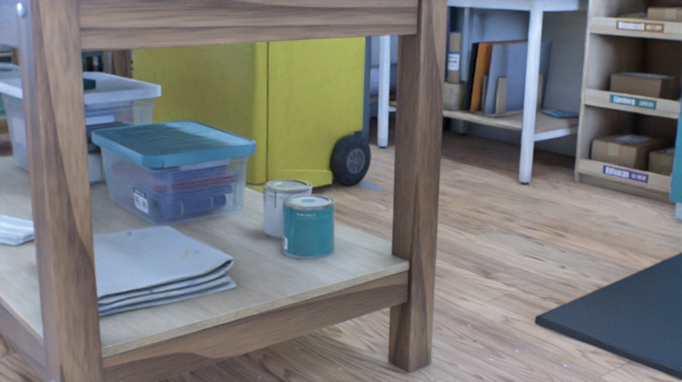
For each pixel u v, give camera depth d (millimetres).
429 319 1736
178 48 3104
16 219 1855
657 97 3130
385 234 2651
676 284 2191
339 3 1425
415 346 1726
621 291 2139
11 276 1562
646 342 1841
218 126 2994
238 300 1467
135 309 1421
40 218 1185
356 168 3245
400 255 1694
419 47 1559
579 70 3747
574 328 1912
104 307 1382
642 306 2042
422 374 1729
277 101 2888
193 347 1383
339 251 1731
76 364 1238
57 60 1124
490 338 1904
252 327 1455
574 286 2226
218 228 1874
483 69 3545
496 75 3490
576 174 3325
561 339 1901
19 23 1131
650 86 3141
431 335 1751
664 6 3344
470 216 2858
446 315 2030
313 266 1641
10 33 1204
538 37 3140
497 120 3456
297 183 1850
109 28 1174
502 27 4055
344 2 1432
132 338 1308
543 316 1979
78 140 1167
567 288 2212
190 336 1375
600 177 3238
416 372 1738
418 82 1576
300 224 1667
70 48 1132
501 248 2529
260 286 1534
